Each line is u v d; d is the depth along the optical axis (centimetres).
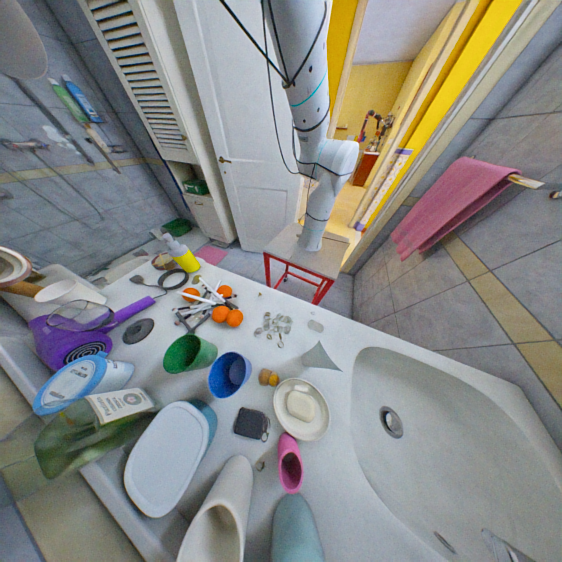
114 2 67.7
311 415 23.7
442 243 61.1
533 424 25.7
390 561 17.1
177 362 25.1
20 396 23.2
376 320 87.9
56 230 124.7
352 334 36.1
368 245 126.3
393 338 35.7
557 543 19.9
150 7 62.7
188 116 90.3
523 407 27.3
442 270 56.5
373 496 20.1
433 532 21.0
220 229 161.2
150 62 74.0
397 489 26.6
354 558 17.1
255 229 153.7
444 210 57.5
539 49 47.0
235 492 15.7
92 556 13.7
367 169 391.8
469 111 60.0
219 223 153.3
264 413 25.6
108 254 161.4
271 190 116.1
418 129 135.6
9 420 19.7
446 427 33.5
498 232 42.9
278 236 78.3
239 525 13.5
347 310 130.5
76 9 88.5
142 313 38.2
